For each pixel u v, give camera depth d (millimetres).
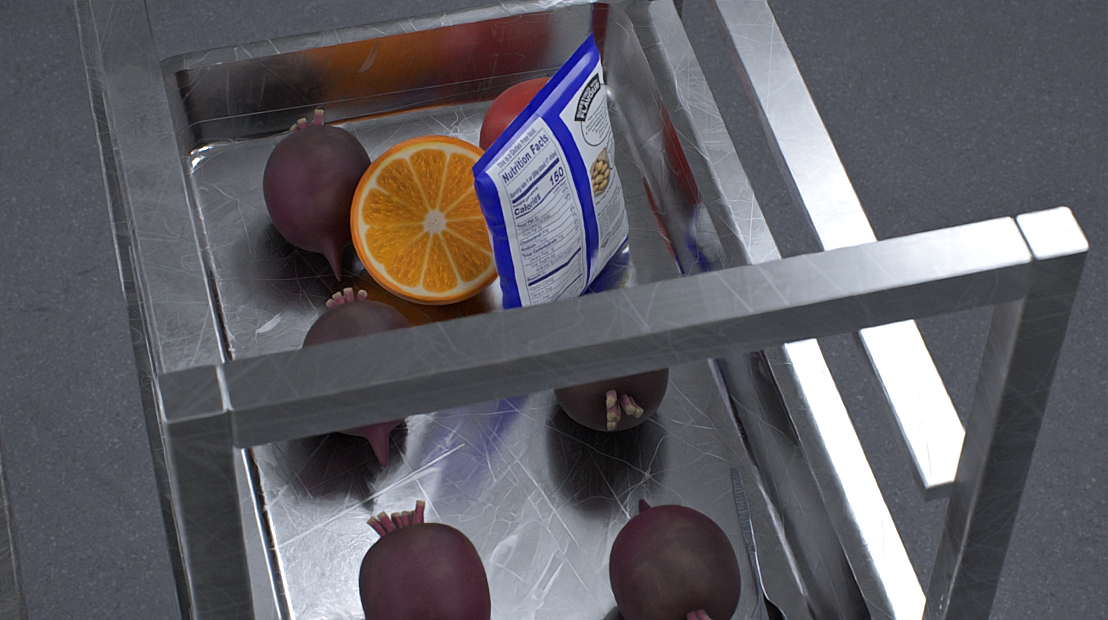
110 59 1324
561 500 1388
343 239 1471
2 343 2932
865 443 2861
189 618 1944
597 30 1575
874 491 1322
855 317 999
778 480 1376
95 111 1518
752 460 1407
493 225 1369
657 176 1530
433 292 1437
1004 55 3289
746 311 979
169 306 1212
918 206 3107
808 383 1369
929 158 3162
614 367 983
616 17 1564
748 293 986
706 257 1456
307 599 1341
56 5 3316
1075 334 2975
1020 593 2729
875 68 3268
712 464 1406
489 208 1357
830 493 1315
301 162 1463
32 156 3133
